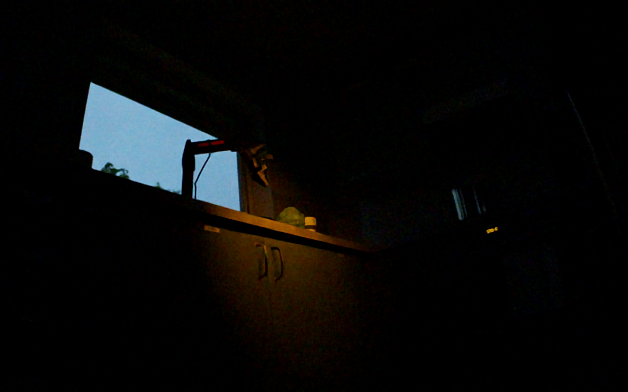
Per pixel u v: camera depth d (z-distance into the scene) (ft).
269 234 4.897
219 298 3.828
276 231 4.871
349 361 5.548
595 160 2.154
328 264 5.923
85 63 5.257
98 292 2.732
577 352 4.895
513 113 7.441
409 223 8.886
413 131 8.200
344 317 5.832
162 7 7.196
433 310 6.298
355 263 6.734
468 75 7.692
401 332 6.529
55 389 2.155
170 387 2.971
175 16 7.487
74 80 5.019
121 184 3.093
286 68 9.935
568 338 4.887
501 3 7.578
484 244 5.930
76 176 2.733
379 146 8.620
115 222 3.071
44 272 2.398
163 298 3.250
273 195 8.584
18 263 2.243
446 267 6.350
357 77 9.529
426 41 9.418
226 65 8.601
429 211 8.662
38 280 2.338
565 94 2.383
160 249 3.400
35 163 2.447
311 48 9.300
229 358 3.656
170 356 3.093
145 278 3.159
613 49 1.914
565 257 5.110
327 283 5.722
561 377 4.751
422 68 8.395
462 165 8.427
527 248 5.499
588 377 4.217
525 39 7.048
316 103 11.449
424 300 6.436
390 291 6.846
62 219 2.650
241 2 7.565
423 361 6.162
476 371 5.777
